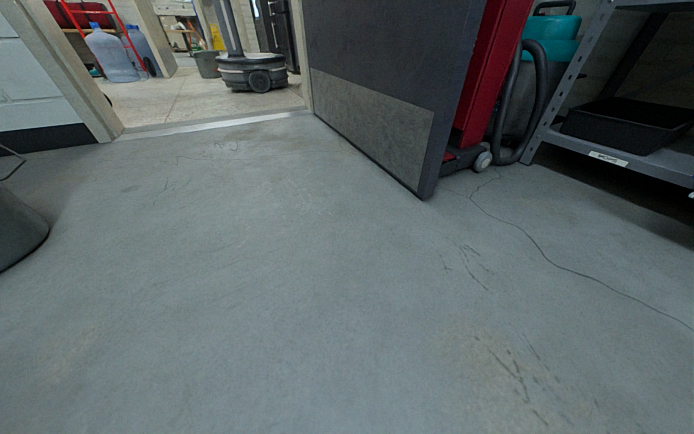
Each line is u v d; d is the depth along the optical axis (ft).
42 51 2.756
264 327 1.313
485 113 2.513
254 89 6.129
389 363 1.172
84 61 9.230
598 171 2.798
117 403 1.044
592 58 3.115
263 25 9.237
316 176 2.686
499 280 1.565
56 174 2.710
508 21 1.955
